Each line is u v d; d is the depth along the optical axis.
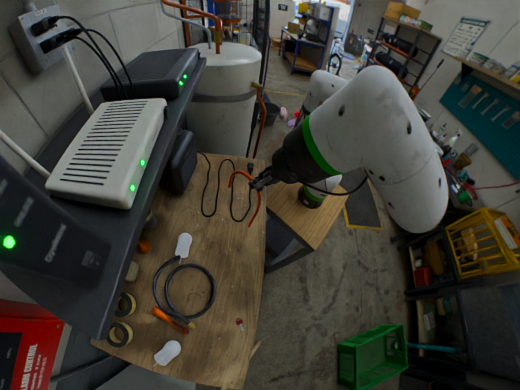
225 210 0.749
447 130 0.648
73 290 0.164
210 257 0.648
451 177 0.514
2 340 0.152
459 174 0.484
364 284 1.050
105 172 0.204
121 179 0.196
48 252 0.101
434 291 0.618
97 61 0.421
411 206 0.110
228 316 0.518
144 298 0.589
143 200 0.220
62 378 0.306
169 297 0.583
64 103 0.357
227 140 1.063
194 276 0.616
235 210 0.742
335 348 0.829
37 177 0.280
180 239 0.670
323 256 1.309
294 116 2.444
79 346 0.442
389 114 0.099
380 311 0.847
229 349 0.452
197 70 0.436
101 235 0.200
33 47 0.203
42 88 0.288
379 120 0.109
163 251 0.685
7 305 0.214
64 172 0.216
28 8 0.164
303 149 0.219
